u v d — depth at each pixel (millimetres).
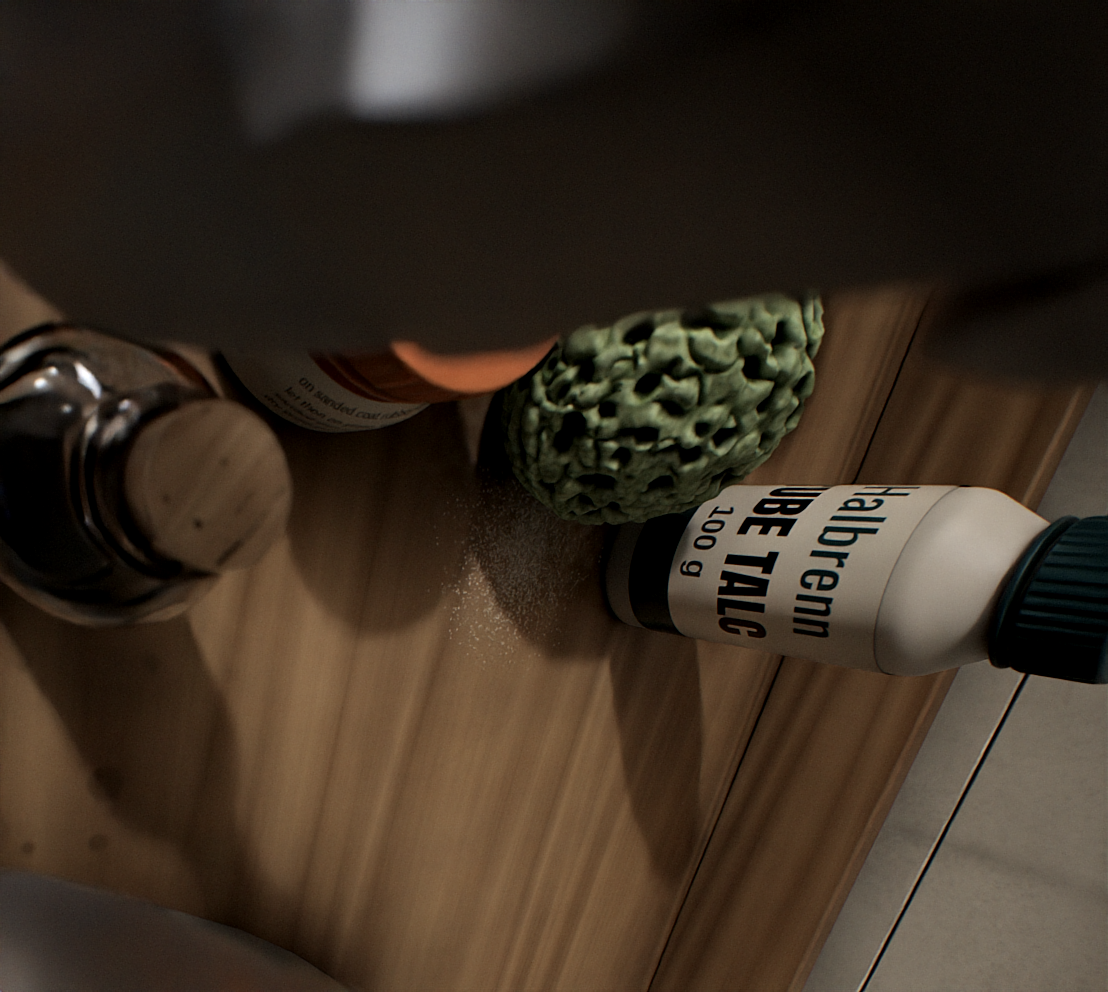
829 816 307
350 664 204
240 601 179
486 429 197
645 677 277
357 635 201
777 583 193
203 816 198
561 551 229
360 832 230
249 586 179
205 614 176
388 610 203
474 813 256
